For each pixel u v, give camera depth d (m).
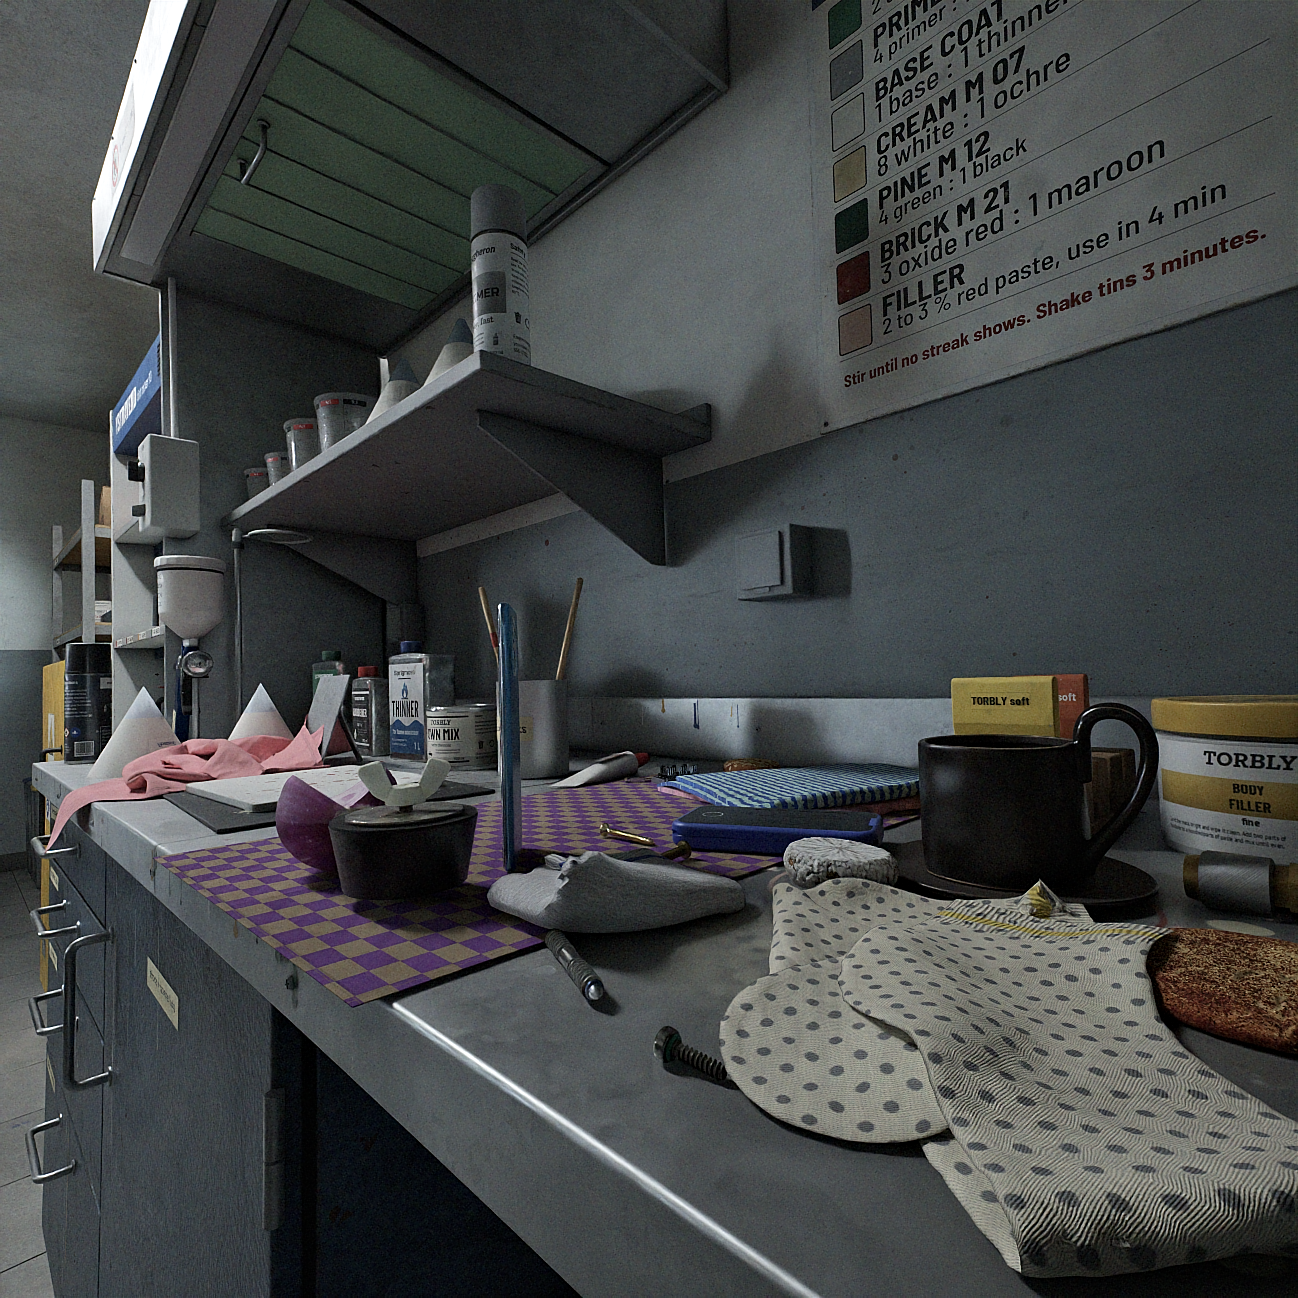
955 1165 0.164
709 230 1.011
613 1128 0.186
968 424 0.753
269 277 1.415
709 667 1.007
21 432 4.453
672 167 1.063
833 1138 0.179
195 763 0.940
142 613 2.172
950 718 0.734
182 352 1.447
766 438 0.938
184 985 0.571
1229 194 0.598
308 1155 0.439
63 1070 0.772
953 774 0.374
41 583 4.477
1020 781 0.356
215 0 0.847
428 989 0.273
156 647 2.143
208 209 1.213
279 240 1.299
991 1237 0.145
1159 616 0.635
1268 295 0.582
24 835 4.369
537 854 0.467
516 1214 0.203
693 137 1.033
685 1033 0.233
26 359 3.678
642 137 1.078
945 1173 0.163
